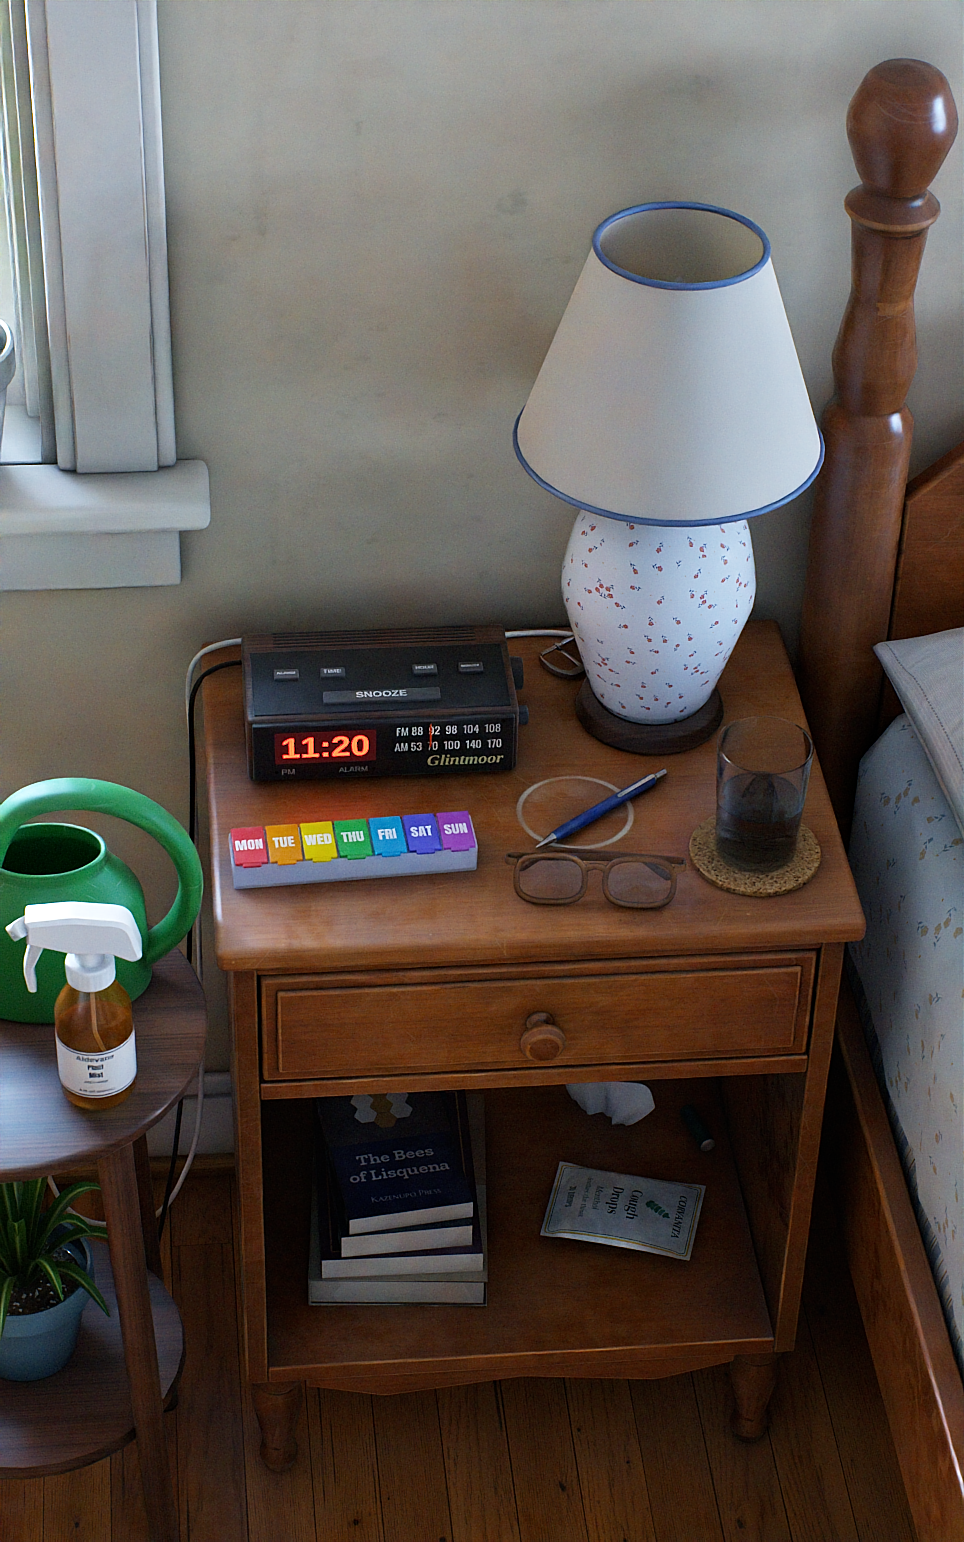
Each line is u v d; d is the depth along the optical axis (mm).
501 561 2642
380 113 2379
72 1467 2491
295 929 2353
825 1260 2946
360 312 2483
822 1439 2781
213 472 2562
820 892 2398
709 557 2415
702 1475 2747
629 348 2285
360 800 2474
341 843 2392
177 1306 2622
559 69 2370
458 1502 2719
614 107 2394
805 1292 2915
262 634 2530
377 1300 2694
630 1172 2823
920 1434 2403
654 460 2305
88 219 2384
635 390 2292
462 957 2356
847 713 2652
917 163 2335
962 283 2518
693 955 2399
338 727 2450
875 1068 2645
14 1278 2458
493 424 2558
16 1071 2316
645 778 2482
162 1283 2634
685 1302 2704
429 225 2441
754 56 2379
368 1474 2740
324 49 2343
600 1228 2744
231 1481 2732
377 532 2613
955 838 2489
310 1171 2816
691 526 2319
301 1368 2642
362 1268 2671
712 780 2502
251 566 2622
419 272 2466
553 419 2345
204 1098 2971
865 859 2623
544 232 2454
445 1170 2687
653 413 2293
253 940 2343
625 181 2434
